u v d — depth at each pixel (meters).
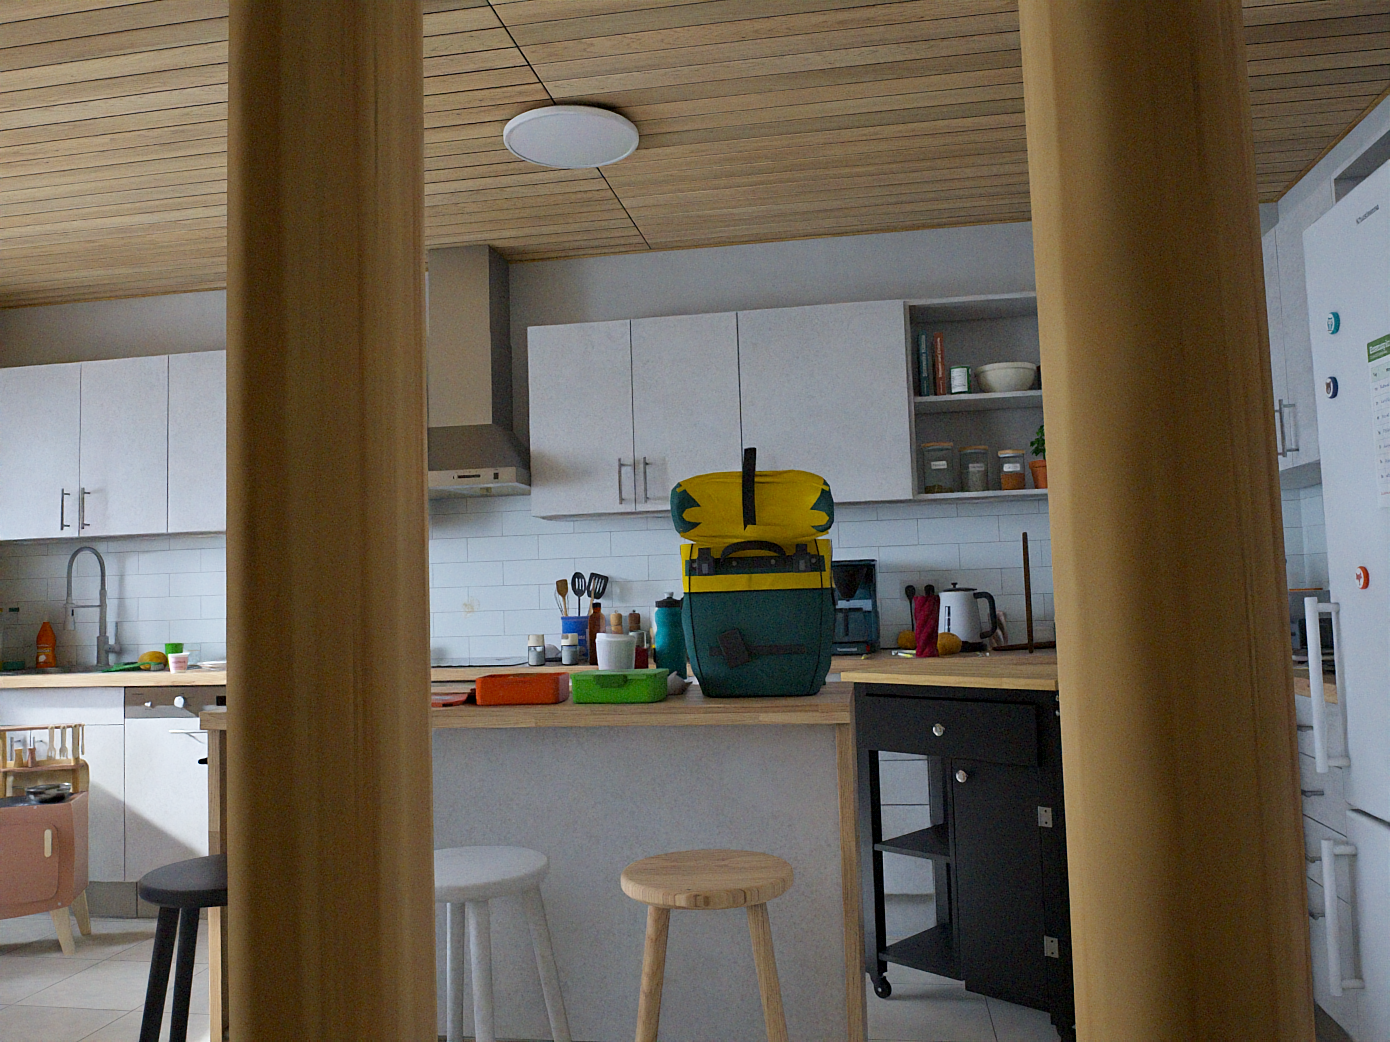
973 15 2.633
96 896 4.018
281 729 0.130
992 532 4.071
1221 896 0.112
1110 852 0.118
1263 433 0.117
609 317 4.382
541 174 3.547
